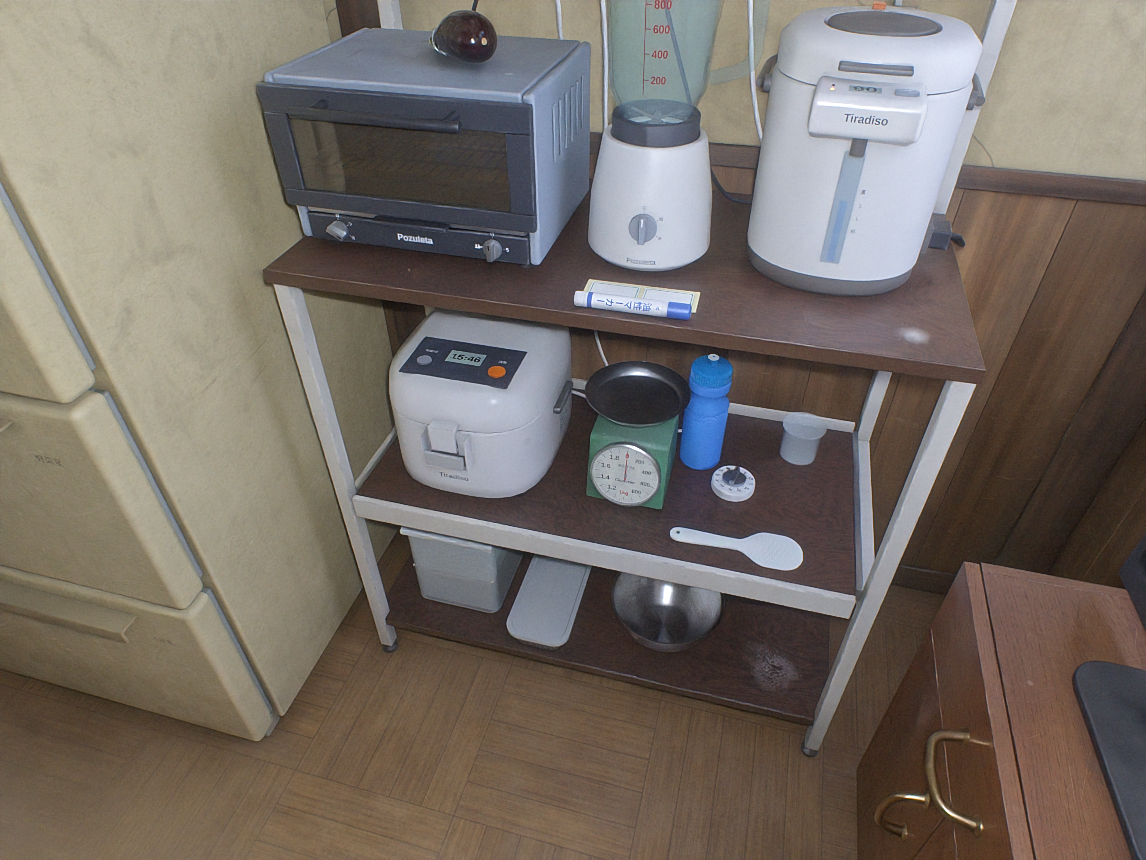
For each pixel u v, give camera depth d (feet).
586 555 3.892
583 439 4.517
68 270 2.683
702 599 4.914
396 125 2.706
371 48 3.233
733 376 4.844
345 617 5.408
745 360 4.744
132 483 3.143
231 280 3.523
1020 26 3.288
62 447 2.963
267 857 4.168
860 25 2.674
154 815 4.344
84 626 3.737
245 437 3.823
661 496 3.994
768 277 3.159
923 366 2.706
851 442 4.492
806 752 4.602
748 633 4.852
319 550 4.739
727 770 4.543
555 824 4.302
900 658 5.140
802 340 2.804
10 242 2.459
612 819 4.323
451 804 4.389
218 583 3.815
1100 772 2.447
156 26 2.873
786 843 4.221
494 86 2.785
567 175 3.327
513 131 2.760
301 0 3.672
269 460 4.058
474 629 4.878
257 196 3.601
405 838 4.244
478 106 2.735
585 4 3.689
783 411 4.613
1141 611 2.706
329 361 4.477
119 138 2.797
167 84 2.970
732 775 4.519
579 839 4.239
